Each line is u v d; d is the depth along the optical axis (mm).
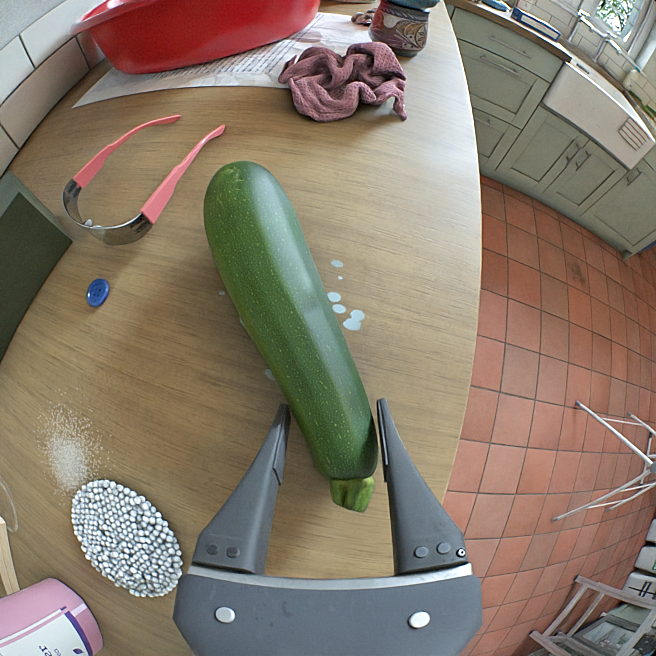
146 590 126
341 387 141
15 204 122
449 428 174
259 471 118
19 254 148
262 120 232
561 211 1317
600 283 1236
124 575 126
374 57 214
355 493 134
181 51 222
